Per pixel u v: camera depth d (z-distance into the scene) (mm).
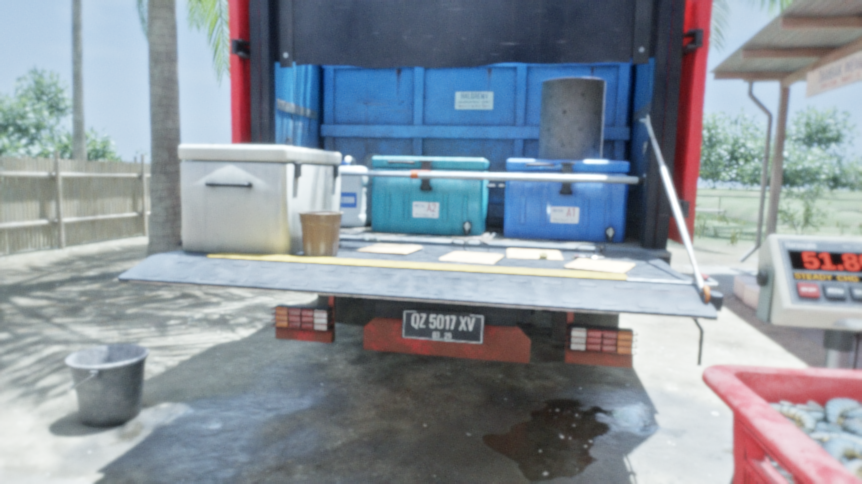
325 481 1892
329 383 2775
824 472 530
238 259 1891
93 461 1983
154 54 5474
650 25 2439
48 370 2857
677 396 2718
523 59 2552
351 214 3077
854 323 1006
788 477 669
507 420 2402
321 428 2284
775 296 1040
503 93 3230
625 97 3095
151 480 1872
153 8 5403
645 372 3048
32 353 3110
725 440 2266
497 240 2652
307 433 2237
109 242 7818
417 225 2849
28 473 1896
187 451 2070
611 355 2598
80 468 1935
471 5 2566
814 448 578
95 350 2409
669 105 2392
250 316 4019
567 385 2827
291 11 2725
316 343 3421
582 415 2472
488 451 2127
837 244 1051
